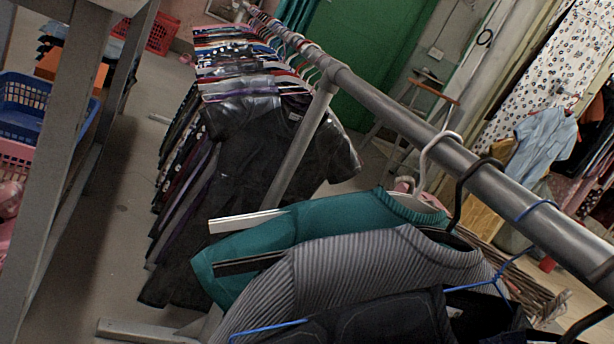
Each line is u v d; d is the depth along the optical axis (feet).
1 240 2.488
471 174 1.281
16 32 8.026
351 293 1.289
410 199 1.557
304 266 1.235
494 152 7.124
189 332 3.247
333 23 13.376
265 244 1.435
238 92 2.922
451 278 1.378
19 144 2.824
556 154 7.180
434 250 1.322
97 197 4.481
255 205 3.111
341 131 3.058
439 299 1.119
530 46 7.327
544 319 3.247
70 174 3.439
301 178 3.104
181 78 10.569
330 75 2.513
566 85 7.025
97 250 3.769
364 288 1.297
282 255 1.243
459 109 10.525
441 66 15.396
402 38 13.869
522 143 6.912
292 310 1.272
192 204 3.236
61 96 1.499
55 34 5.264
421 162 1.504
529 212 1.080
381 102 1.910
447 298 1.255
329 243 1.259
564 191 11.272
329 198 1.479
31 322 2.863
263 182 3.041
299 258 1.237
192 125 4.668
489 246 4.380
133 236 4.172
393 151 9.779
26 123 3.819
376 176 10.649
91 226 4.022
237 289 1.468
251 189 3.051
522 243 9.505
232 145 2.879
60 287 3.229
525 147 6.960
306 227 1.456
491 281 1.166
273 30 4.104
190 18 12.721
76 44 1.438
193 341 3.250
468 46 10.960
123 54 3.934
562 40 6.839
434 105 11.460
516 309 1.238
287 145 2.948
